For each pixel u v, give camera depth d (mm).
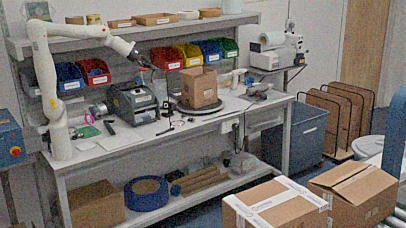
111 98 2732
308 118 3666
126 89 2875
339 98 3722
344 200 1593
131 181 2999
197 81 2645
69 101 2585
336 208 1628
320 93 3876
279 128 3362
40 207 2852
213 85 2750
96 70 2687
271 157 3561
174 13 3033
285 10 3698
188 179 3187
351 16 4403
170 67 2821
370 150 2906
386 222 1752
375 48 4837
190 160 3540
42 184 2696
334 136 3776
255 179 3586
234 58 3444
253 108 2778
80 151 2237
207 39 3229
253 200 1470
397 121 1763
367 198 1594
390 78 5073
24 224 2580
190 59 2901
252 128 2837
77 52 2651
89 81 2507
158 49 2980
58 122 2100
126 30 2477
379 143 2984
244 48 3539
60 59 2601
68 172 2135
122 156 2300
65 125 2106
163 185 2926
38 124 2678
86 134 2451
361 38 4621
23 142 2110
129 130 2491
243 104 2862
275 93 3060
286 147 3141
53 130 2078
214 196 3026
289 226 1359
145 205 2789
